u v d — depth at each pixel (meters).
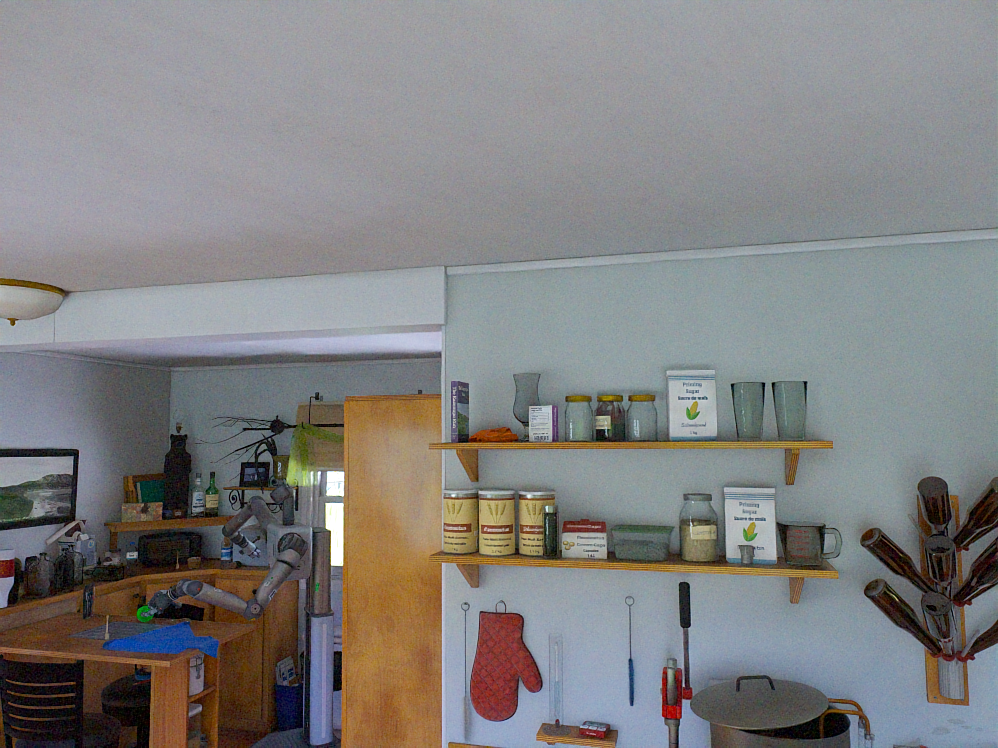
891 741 1.851
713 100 1.143
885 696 1.861
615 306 2.110
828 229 1.866
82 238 1.902
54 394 4.355
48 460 4.244
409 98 1.129
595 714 2.045
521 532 2.010
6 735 3.024
